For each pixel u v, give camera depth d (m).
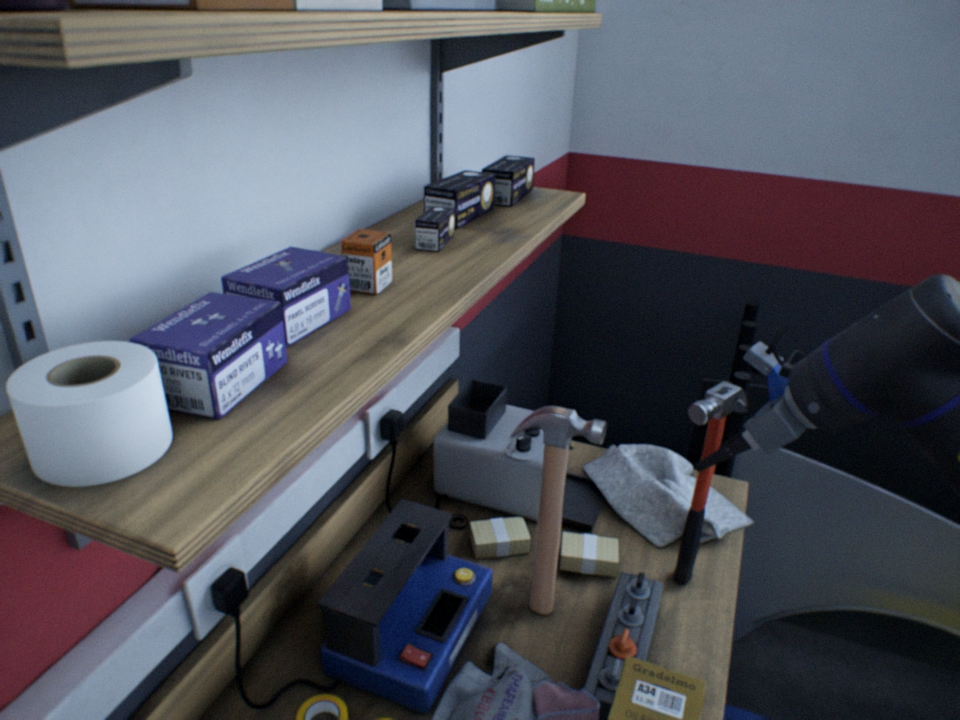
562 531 1.145
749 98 1.734
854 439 1.586
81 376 0.484
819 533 1.396
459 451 1.154
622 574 0.984
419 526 0.955
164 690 0.768
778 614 1.536
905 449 1.550
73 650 0.645
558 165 1.891
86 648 0.647
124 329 0.639
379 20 0.497
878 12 1.560
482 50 1.061
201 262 0.715
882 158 1.678
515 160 1.155
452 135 1.222
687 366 2.095
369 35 0.489
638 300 2.067
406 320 0.703
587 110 1.895
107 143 0.582
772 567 1.471
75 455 0.441
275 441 0.506
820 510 1.378
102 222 0.594
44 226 0.544
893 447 1.558
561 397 2.306
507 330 1.752
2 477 0.458
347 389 0.577
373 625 0.805
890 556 1.356
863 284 1.813
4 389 0.539
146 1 0.429
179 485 0.458
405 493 1.221
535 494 1.132
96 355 0.484
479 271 0.836
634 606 0.897
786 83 1.690
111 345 0.498
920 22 1.537
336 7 0.525
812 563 1.426
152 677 0.765
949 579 1.328
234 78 0.705
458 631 0.897
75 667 0.628
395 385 1.113
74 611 0.645
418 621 0.906
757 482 1.412
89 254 0.588
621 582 0.970
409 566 0.887
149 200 0.636
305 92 0.817
